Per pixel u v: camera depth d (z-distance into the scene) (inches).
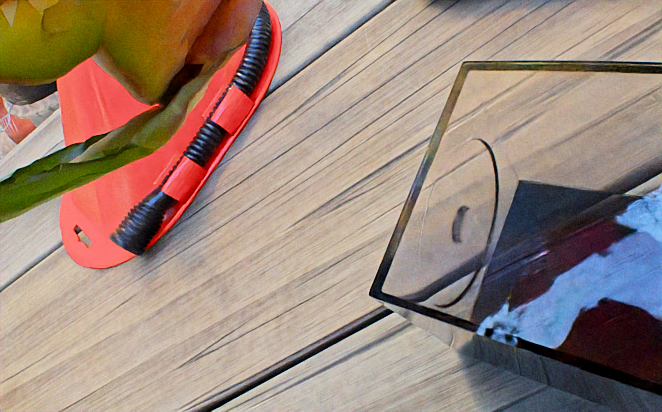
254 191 11.28
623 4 8.39
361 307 8.65
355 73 11.11
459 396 7.23
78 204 14.49
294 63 12.37
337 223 9.67
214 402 9.55
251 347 9.54
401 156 9.53
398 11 11.20
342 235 9.49
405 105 9.99
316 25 12.52
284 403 8.66
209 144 12.02
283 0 13.73
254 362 9.36
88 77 11.41
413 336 7.94
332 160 10.42
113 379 11.15
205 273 11.01
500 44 9.39
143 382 10.63
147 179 12.22
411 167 9.30
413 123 9.70
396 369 7.87
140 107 11.83
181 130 12.29
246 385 9.33
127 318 11.74
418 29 10.65
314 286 9.35
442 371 7.49
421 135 9.48
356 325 8.64
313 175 10.53
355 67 11.19
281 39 13.03
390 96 10.30
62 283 13.74
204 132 11.99
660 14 7.97
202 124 12.17
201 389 9.75
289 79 12.44
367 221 9.32
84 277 13.32
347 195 9.83
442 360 7.56
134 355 11.11
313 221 10.01
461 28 10.04
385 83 10.52
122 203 12.37
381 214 9.22
